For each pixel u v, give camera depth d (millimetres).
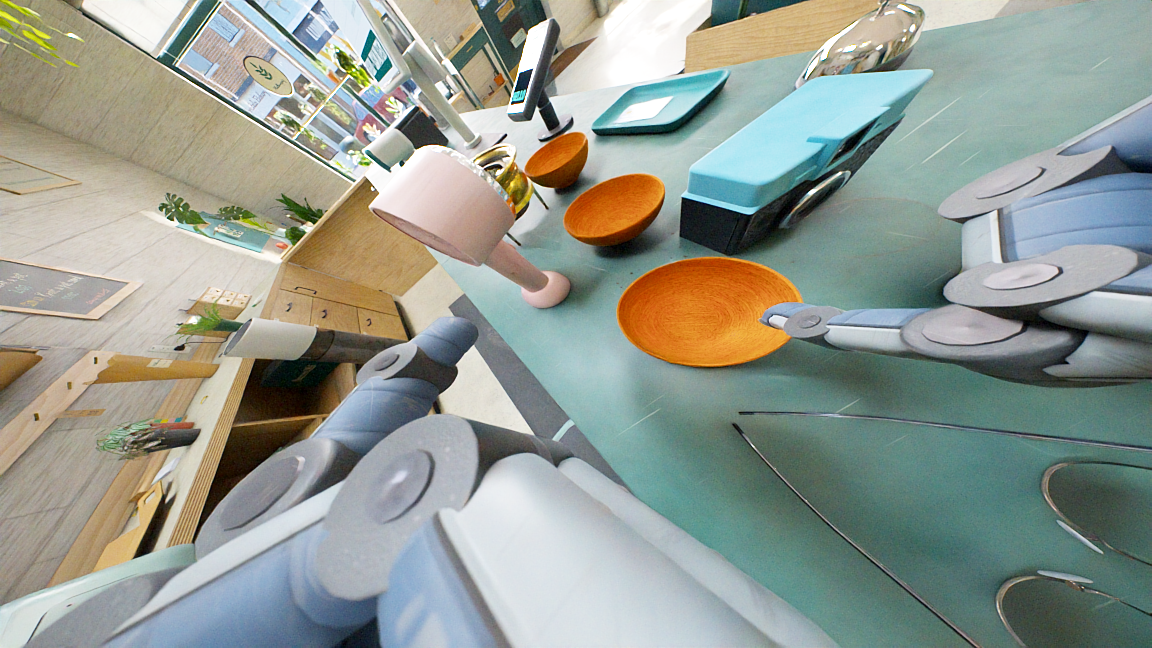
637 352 213
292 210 3103
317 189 3249
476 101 3415
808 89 146
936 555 108
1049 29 171
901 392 133
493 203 148
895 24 185
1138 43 147
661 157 305
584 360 234
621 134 369
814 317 78
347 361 1178
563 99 537
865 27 192
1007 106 164
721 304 185
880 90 125
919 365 134
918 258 153
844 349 77
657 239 254
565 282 273
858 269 164
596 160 372
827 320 74
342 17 456
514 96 427
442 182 129
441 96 574
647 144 329
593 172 362
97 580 173
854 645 108
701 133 290
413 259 2274
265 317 1218
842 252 173
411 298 2390
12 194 1413
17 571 614
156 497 669
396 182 129
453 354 68
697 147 283
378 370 57
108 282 1317
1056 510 97
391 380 53
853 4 916
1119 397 104
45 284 1141
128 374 928
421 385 57
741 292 171
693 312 197
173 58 2194
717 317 186
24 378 877
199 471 648
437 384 64
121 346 1124
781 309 94
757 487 143
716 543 142
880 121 132
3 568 608
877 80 128
